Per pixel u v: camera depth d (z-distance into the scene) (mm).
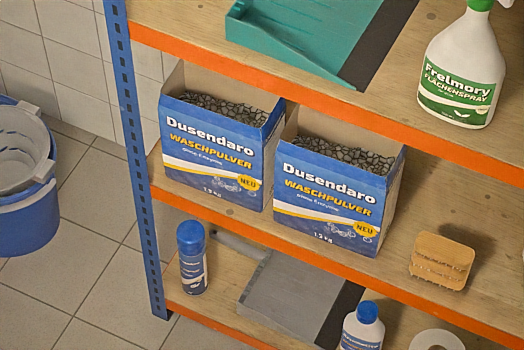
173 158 1885
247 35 1540
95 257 2457
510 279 1835
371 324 2052
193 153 1844
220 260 2340
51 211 2400
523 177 1459
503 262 1854
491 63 1382
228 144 1778
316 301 2281
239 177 1841
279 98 1749
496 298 1815
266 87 1564
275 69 1540
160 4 1609
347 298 2285
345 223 1801
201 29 1582
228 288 2301
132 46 2298
